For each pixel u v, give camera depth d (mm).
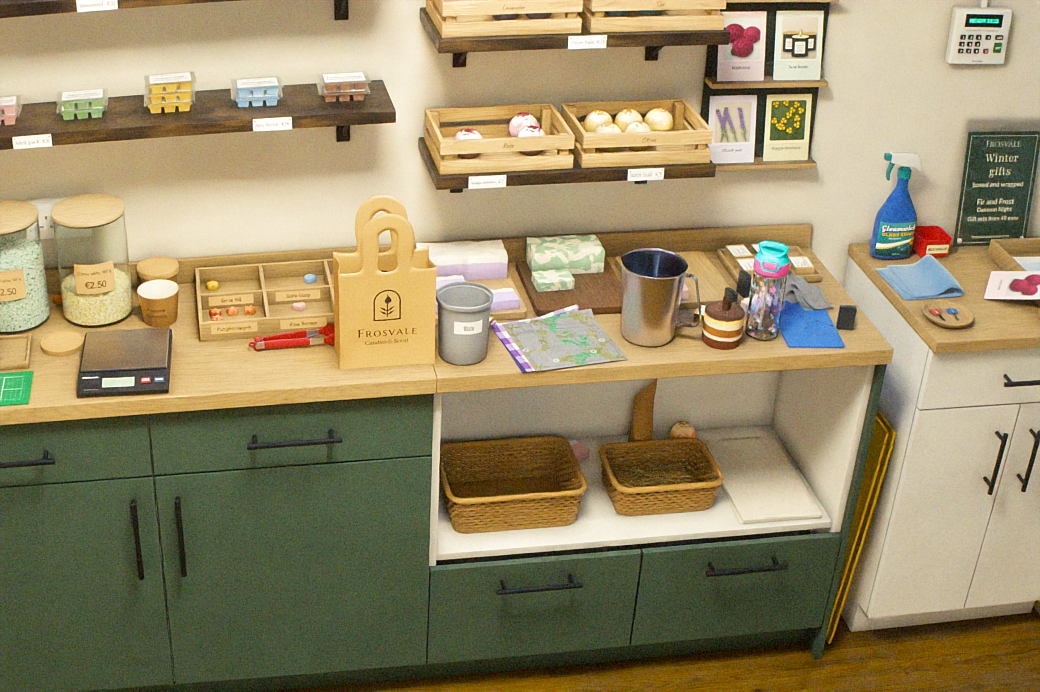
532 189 3392
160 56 3144
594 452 3697
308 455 3160
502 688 3599
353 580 3362
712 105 3283
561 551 3820
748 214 3467
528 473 3602
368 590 3382
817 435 3479
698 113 3311
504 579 3396
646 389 3585
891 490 3418
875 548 3529
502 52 3197
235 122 3037
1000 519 3449
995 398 3242
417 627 3457
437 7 2963
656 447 3578
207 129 3041
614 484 3430
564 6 2920
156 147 3262
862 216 3491
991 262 3436
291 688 3625
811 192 3445
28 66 3130
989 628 3691
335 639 3457
